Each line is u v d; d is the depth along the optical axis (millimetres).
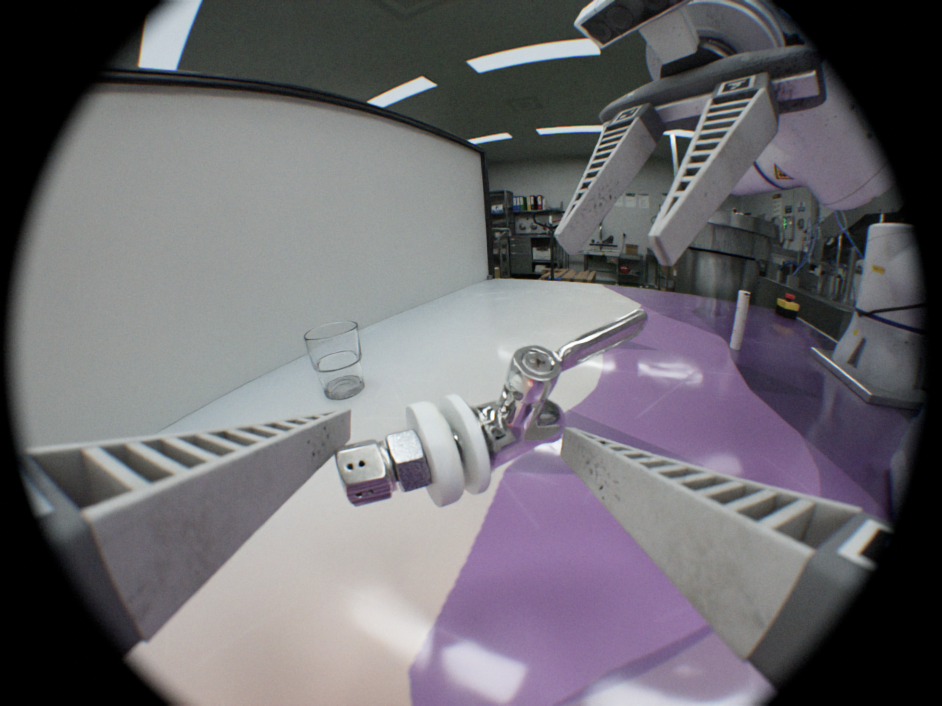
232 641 76
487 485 84
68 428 131
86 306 156
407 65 1717
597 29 85
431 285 894
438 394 372
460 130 3660
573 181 5142
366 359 496
